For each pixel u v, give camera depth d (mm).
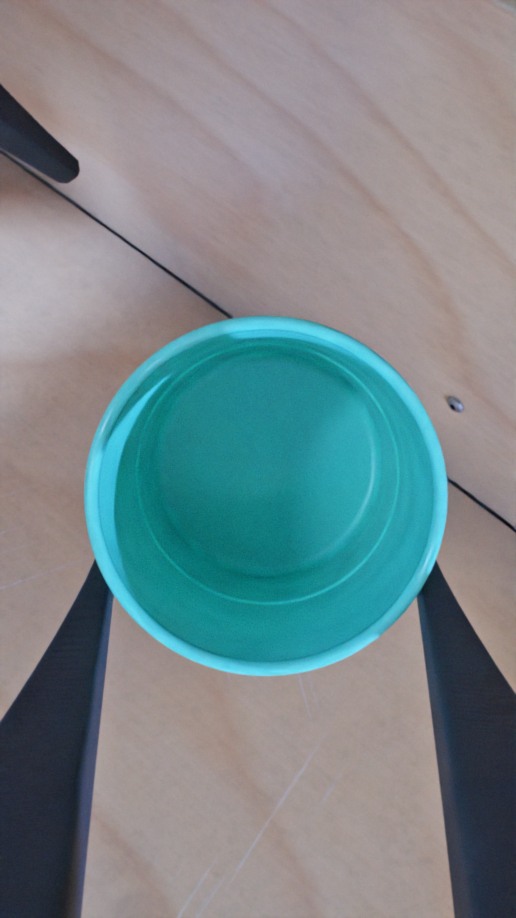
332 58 506
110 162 670
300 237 595
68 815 244
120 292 687
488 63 450
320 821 533
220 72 561
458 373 572
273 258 620
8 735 262
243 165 592
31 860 233
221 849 525
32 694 273
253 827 531
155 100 609
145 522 354
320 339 294
